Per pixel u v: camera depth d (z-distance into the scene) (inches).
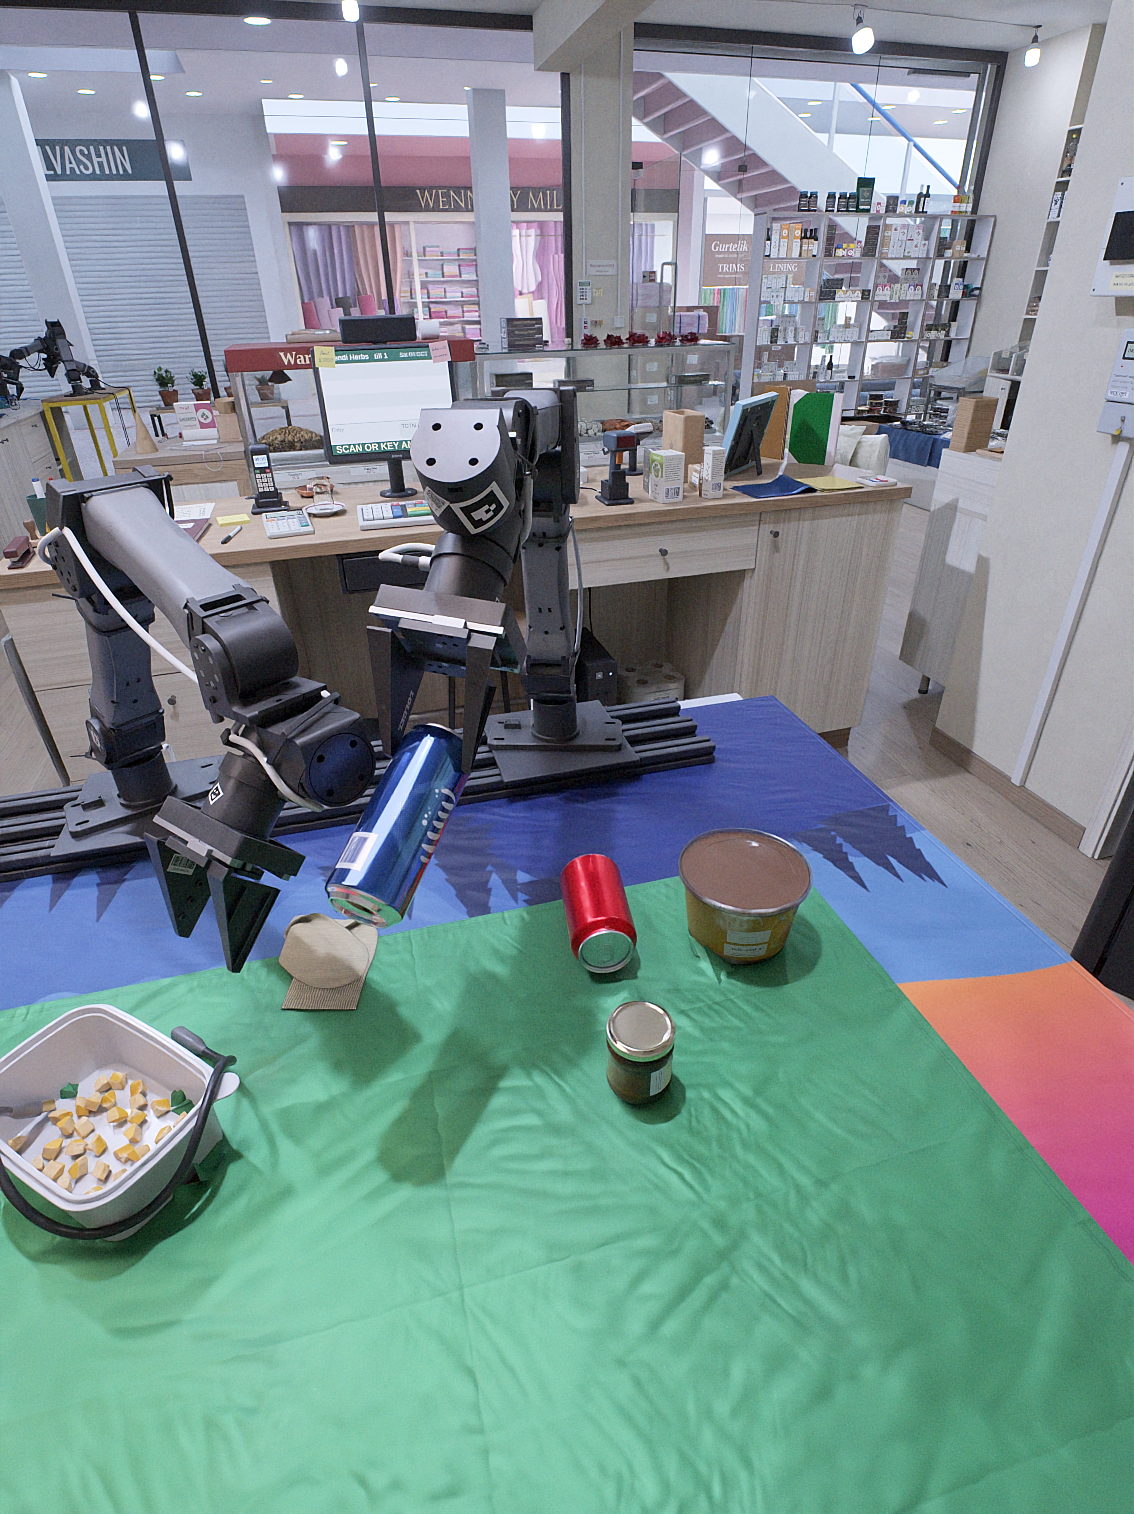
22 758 110.98
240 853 22.60
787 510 86.24
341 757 22.51
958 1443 17.48
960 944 31.07
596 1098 25.43
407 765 21.74
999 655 95.16
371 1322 19.91
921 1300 20.06
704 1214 22.12
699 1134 24.26
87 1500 16.89
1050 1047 26.74
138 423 122.60
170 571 23.69
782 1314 19.87
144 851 36.76
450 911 33.40
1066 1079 25.63
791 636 94.80
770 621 92.84
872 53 244.18
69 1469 17.36
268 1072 26.53
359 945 31.44
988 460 100.37
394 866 20.29
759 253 256.28
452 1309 20.14
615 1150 23.86
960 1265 20.76
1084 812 87.06
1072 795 88.24
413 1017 28.46
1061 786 89.50
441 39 234.16
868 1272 20.68
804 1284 20.47
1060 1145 23.65
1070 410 80.52
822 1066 26.29
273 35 225.70
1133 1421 17.70
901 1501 16.64
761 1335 19.48
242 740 23.27
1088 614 82.54
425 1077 26.25
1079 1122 24.29
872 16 221.12
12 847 35.96
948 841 89.98
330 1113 25.14
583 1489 16.97
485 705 22.82
